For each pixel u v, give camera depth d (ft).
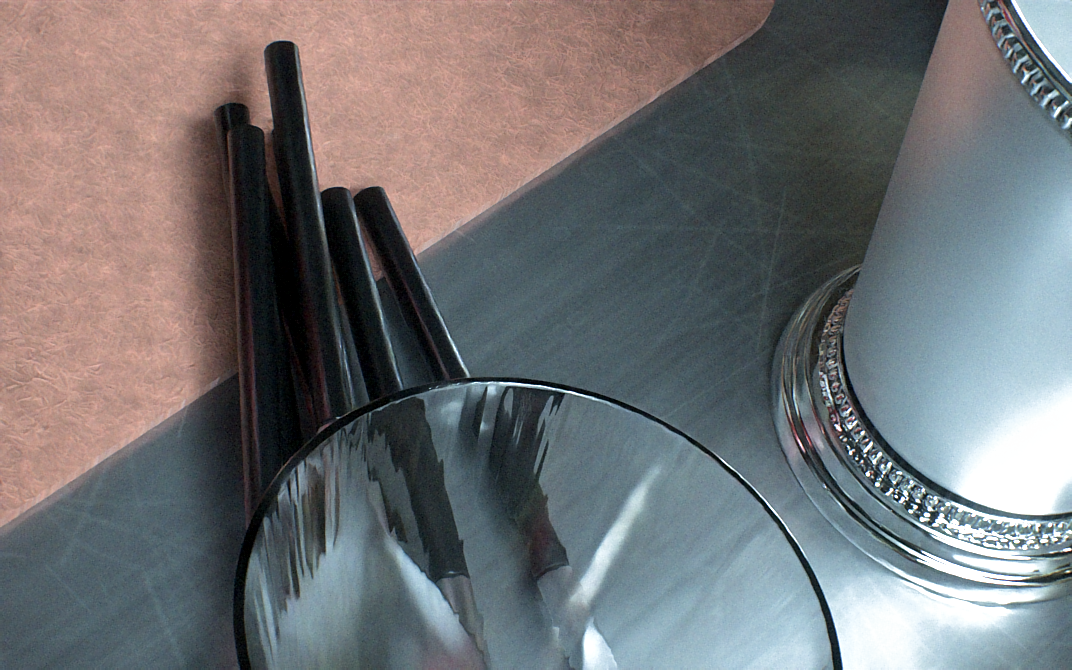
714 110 1.685
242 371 1.435
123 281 1.496
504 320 1.558
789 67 1.721
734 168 1.664
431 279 1.561
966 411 1.448
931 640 1.512
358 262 1.505
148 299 1.493
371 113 1.604
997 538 1.521
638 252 1.609
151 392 1.461
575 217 1.612
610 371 1.557
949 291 1.402
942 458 1.488
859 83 1.729
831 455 1.531
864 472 1.525
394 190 1.577
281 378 1.451
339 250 1.510
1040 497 1.492
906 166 1.424
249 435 1.416
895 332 1.463
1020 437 1.444
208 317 1.497
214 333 1.492
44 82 1.556
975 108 1.327
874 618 1.510
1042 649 1.527
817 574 1.517
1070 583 1.541
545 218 1.606
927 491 1.514
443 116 1.616
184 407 1.473
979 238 1.362
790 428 1.550
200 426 1.469
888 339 1.472
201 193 1.541
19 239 1.494
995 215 1.343
